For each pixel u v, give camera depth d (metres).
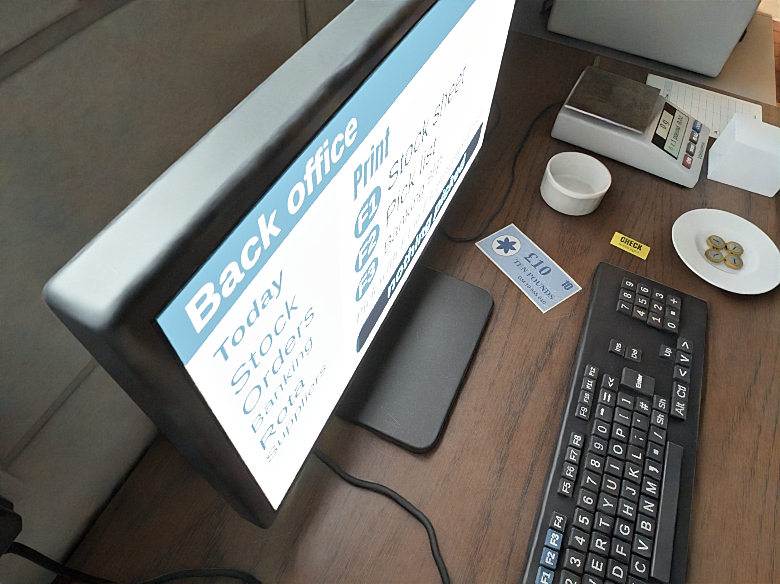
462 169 0.556
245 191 0.176
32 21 0.260
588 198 0.684
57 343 0.360
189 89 0.388
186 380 0.186
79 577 0.395
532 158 0.790
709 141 0.837
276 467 0.329
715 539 0.475
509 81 0.912
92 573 0.438
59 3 0.270
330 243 0.268
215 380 0.205
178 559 0.449
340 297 0.320
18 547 0.326
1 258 0.295
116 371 0.170
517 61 0.954
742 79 1.014
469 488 0.496
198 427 0.209
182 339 0.171
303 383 0.315
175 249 0.155
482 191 0.741
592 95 0.791
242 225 0.180
